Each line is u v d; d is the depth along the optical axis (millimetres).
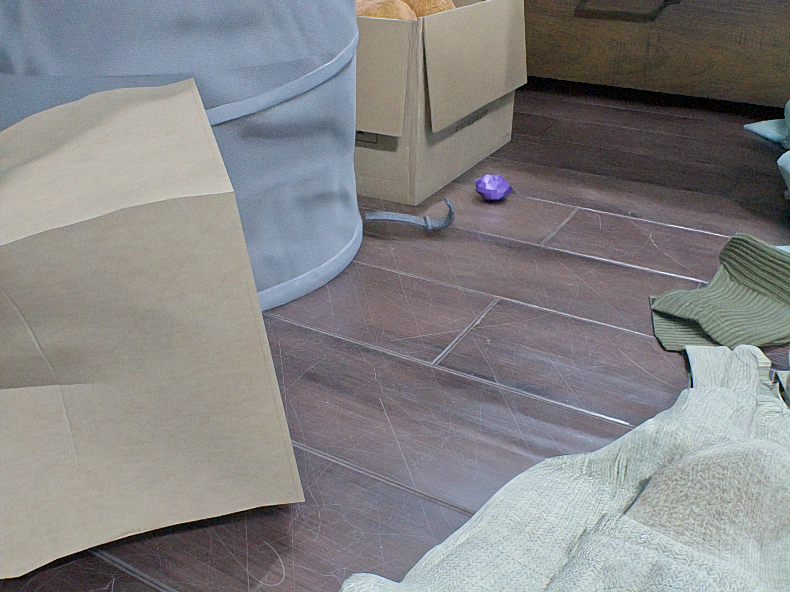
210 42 532
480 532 401
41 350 344
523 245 766
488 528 401
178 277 325
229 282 334
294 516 425
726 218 842
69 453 375
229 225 322
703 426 430
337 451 476
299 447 479
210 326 342
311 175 638
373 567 393
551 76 1347
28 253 301
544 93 1380
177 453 383
